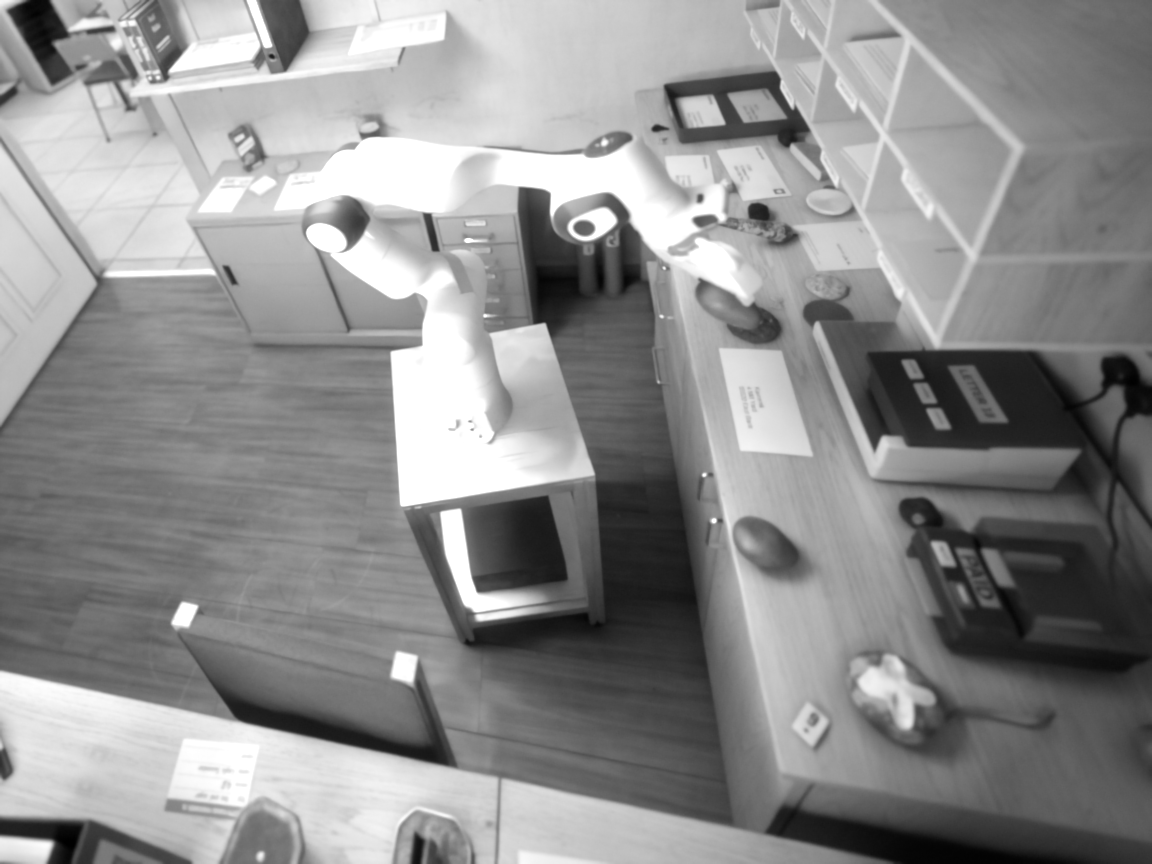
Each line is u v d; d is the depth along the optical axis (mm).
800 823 929
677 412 1725
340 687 980
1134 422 902
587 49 2042
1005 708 799
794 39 1330
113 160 4492
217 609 1948
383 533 2013
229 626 1051
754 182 1628
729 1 1865
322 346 2686
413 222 2190
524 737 1550
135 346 2946
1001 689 813
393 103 2315
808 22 1168
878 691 800
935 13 833
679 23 1934
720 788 1407
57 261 3117
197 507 2232
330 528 2065
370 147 998
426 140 2388
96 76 4539
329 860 930
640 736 1503
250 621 1899
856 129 1131
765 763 975
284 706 1091
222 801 1010
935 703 784
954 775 765
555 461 1282
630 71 2060
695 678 1563
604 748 1501
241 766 1039
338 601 1887
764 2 1534
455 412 1334
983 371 1003
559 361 2362
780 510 1030
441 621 1785
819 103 1147
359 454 2250
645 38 1983
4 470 2554
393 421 2323
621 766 1470
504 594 1670
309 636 1831
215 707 1747
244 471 2302
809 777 792
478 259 1275
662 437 2051
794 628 908
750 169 1669
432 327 1145
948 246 895
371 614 1839
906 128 887
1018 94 678
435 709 1035
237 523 2151
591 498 1295
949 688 825
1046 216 659
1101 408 959
